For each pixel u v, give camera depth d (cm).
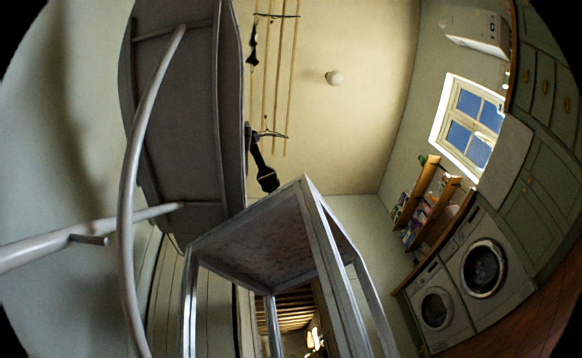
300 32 167.7
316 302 270.2
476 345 52.1
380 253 233.0
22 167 13.5
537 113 35.8
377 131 256.7
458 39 97.9
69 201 35.2
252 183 280.1
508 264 64.2
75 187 38.5
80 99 34.6
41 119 18.3
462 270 102.5
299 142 252.7
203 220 70.8
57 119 25.6
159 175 56.4
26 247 5.2
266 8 144.9
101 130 51.2
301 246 73.0
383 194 309.1
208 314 79.4
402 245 243.7
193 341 40.8
